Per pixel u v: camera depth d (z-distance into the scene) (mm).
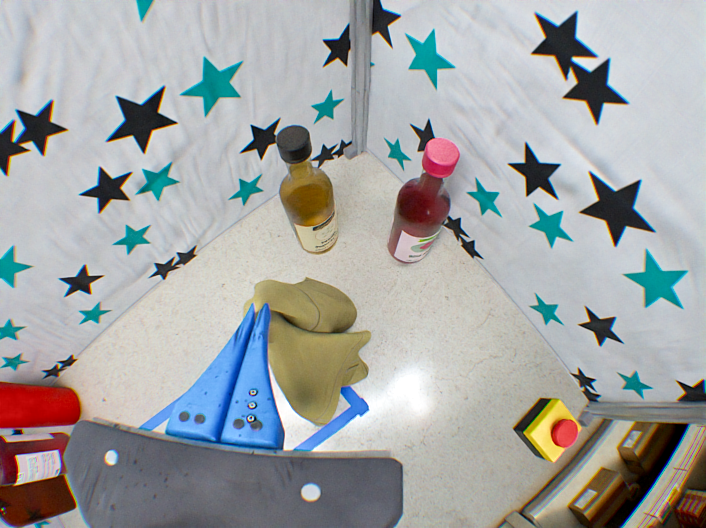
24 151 160
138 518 57
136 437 82
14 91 119
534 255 353
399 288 469
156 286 460
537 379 420
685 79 102
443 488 368
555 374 422
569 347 387
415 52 298
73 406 361
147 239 372
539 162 265
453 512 353
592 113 184
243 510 68
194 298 459
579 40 152
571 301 336
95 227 288
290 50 300
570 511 903
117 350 423
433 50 276
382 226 503
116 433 80
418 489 368
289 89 350
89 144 215
